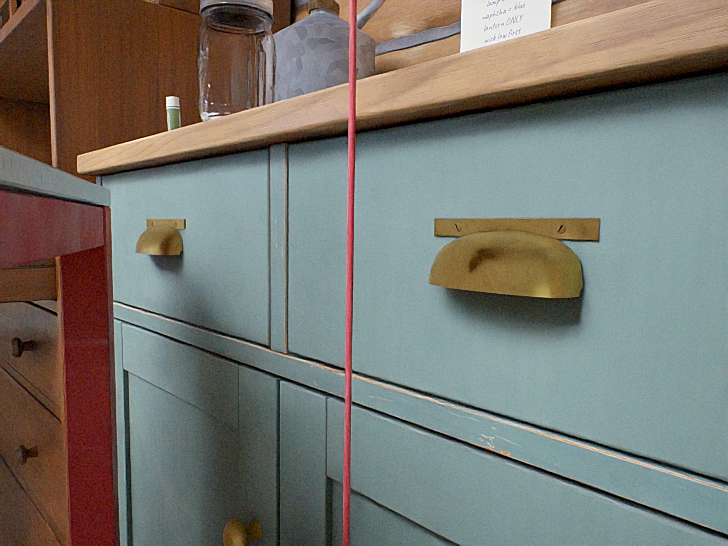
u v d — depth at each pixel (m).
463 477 0.325
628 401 0.253
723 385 0.225
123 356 0.717
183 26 0.887
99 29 0.806
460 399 0.323
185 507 0.620
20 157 0.260
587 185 0.262
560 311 0.275
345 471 0.310
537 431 0.288
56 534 0.897
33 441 0.972
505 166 0.293
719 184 0.223
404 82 0.315
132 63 0.840
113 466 0.540
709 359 0.228
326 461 0.420
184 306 0.580
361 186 0.375
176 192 0.580
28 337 0.960
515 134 0.288
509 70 0.266
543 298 0.281
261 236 0.467
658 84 0.238
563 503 0.279
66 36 0.779
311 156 0.412
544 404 0.284
